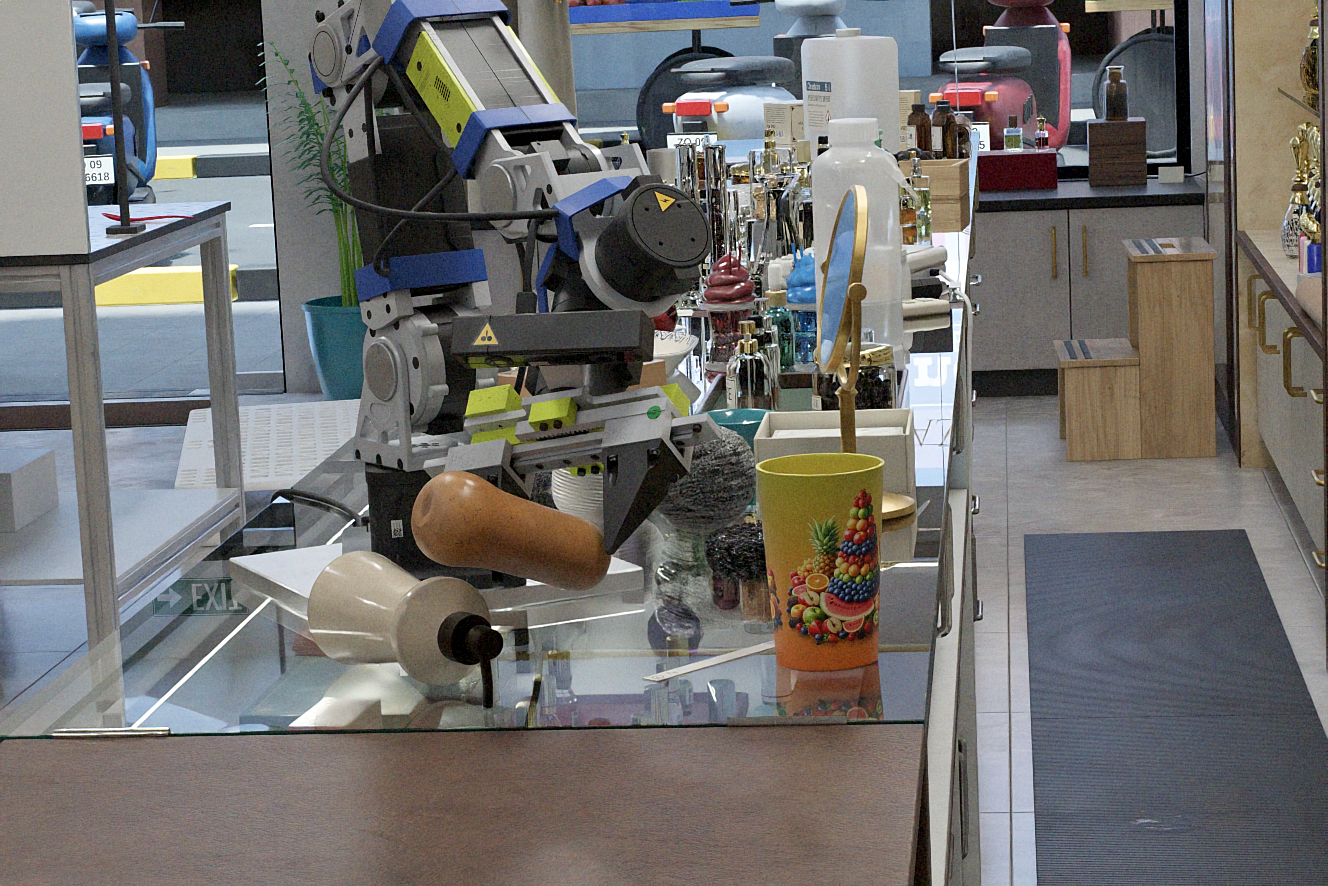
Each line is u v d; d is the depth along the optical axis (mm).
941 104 6111
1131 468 7540
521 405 1988
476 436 2019
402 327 2205
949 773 2520
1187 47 9058
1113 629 5855
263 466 7314
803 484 1935
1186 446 7647
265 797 1734
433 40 2122
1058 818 4657
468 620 1911
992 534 6820
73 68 5389
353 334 9020
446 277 2216
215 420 6445
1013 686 5477
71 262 5450
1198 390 7622
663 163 5202
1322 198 5327
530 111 2102
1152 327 7606
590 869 1574
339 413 8047
